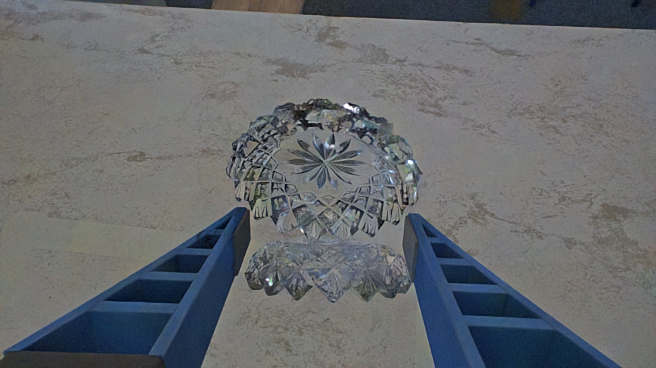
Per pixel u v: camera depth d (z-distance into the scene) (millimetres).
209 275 111
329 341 410
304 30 588
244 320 423
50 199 495
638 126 493
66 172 509
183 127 529
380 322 415
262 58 570
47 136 534
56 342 90
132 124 535
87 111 547
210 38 591
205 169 501
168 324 91
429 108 521
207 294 110
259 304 429
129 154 516
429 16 1751
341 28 586
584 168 474
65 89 565
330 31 585
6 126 544
